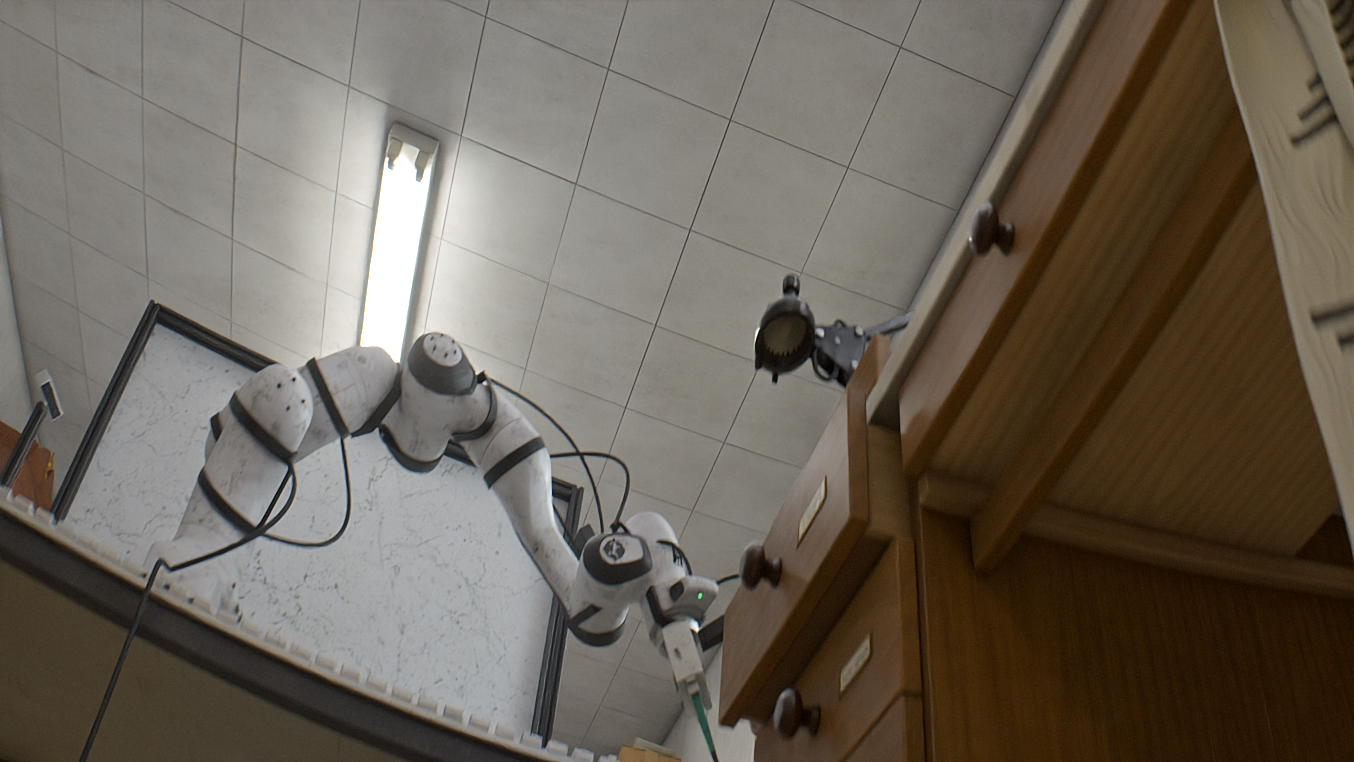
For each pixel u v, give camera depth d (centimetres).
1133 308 67.9
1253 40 49.7
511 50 241.2
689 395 289.0
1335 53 41.2
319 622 193.9
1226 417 79.8
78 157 263.5
